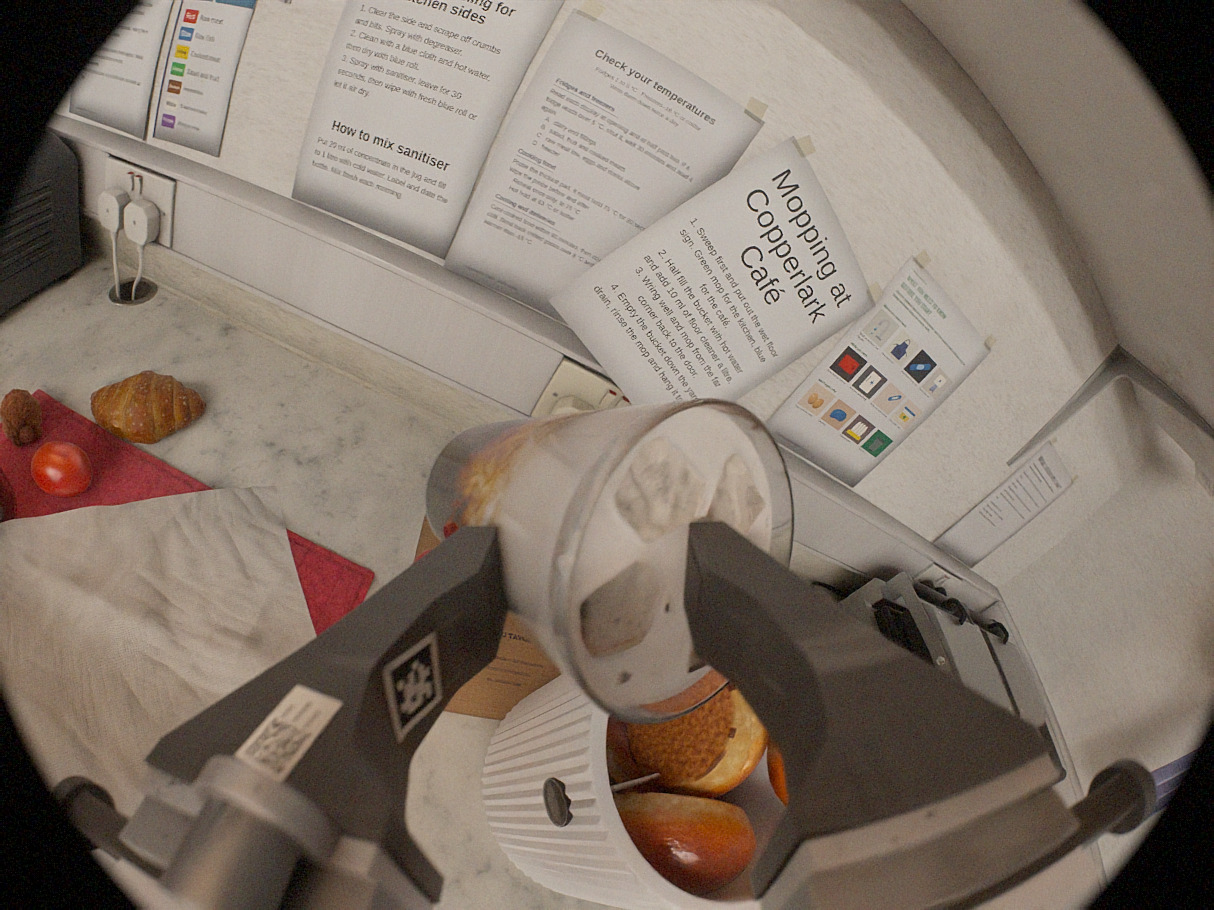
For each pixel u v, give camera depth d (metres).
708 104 0.345
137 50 0.225
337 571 0.375
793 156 0.366
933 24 0.247
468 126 0.359
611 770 0.280
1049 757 0.508
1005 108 0.279
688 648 0.120
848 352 0.506
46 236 0.258
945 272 0.429
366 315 0.445
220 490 0.346
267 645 0.286
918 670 0.058
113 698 0.184
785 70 0.316
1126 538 0.603
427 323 0.454
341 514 0.419
